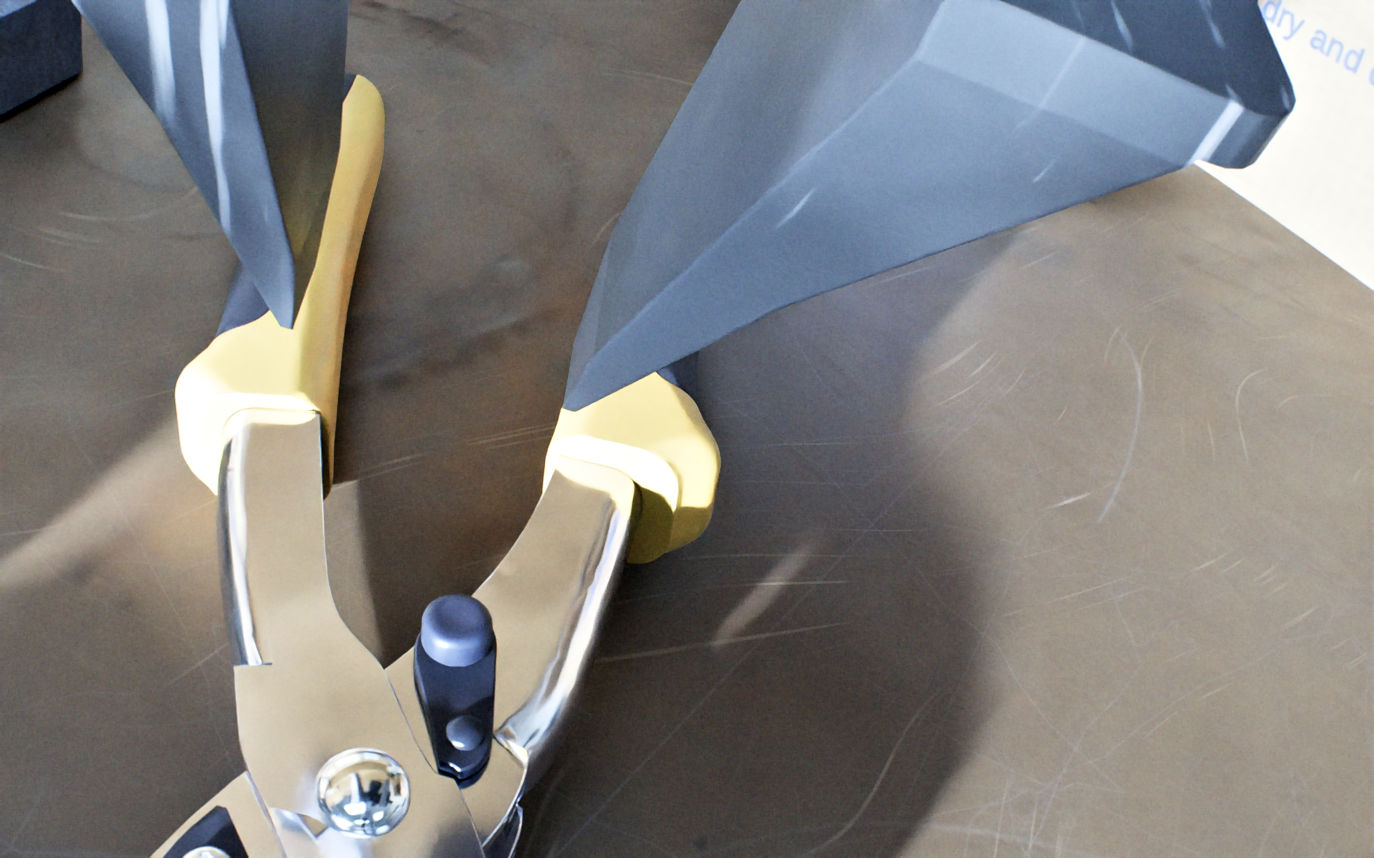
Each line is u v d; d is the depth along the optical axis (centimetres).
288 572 17.2
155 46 9.9
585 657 17.6
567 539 18.8
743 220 10.8
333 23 12.7
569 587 18.1
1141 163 9.1
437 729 15.8
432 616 16.5
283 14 10.8
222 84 10.3
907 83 8.8
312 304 21.3
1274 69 9.2
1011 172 9.5
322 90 12.9
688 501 20.5
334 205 23.7
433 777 15.2
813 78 10.3
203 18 9.5
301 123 12.2
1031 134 9.1
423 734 15.9
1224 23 9.3
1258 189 38.3
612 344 13.4
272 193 11.8
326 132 13.4
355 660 16.3
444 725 15.8
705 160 12.4
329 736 15.4
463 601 16.8
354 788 14.6
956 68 8.6
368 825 14.4
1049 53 8.5
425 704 16.0
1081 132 8.9
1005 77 8.6
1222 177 39.2
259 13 10.1
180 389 19.8
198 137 11.1
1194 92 8.6
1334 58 35.2
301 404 19.6
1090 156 9.1
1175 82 8.5
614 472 20.0
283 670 16.0
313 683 15.9
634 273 13.3
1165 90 8.6
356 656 16.4
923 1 8.7
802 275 11.5
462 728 15.7
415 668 16.4
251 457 18.7
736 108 12.0
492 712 16.1
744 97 11.9
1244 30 9.4
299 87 11.9
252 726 15.3
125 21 9.6
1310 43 35.6
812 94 10.2
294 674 16.0
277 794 14.7
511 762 15.8
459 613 16.7
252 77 10.2
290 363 20.1
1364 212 35.6
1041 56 8.5
